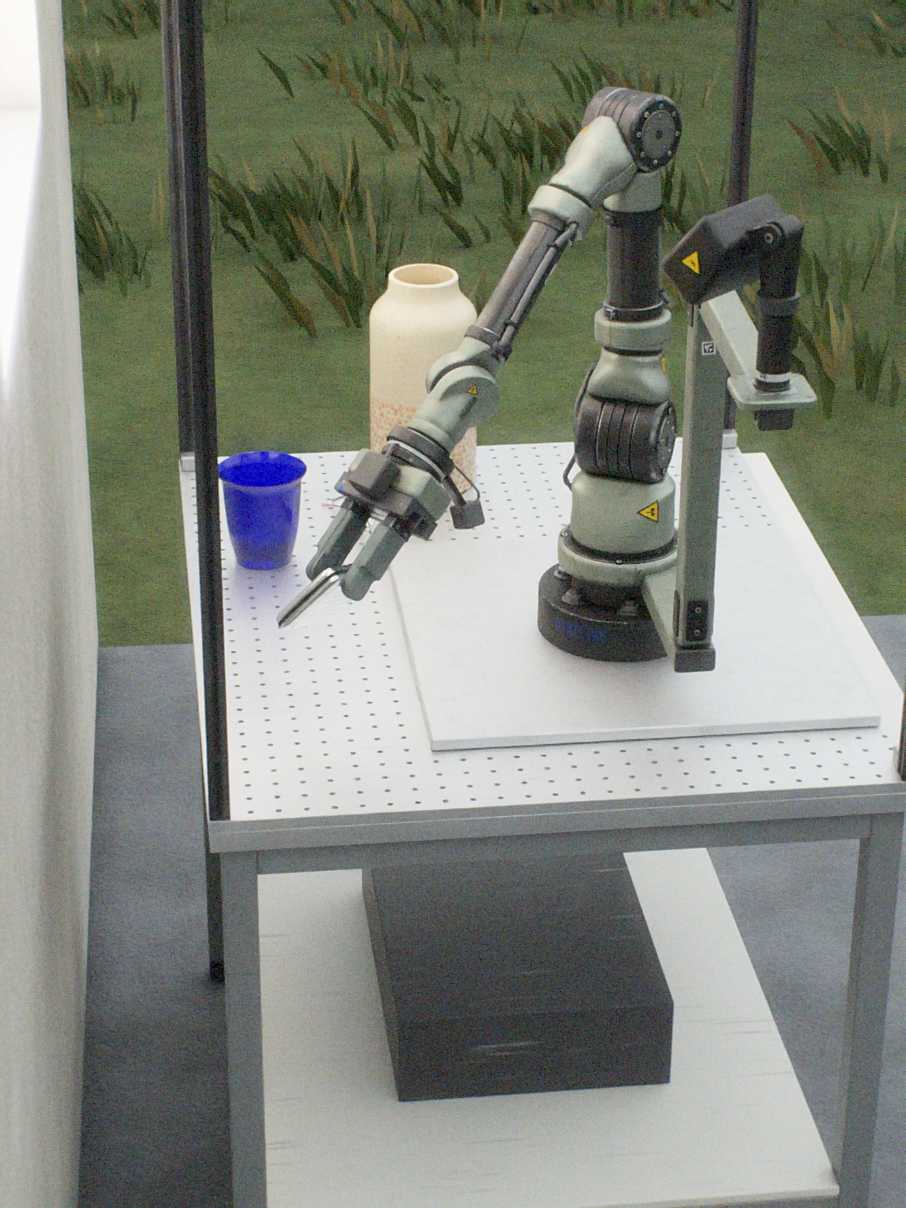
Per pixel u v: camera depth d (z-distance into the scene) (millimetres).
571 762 2585
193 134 2200
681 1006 3065
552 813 2524
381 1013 3047
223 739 2445
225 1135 3232
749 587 2901
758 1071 2955
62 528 3349
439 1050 2874
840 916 3676
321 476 3194
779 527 3075
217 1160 3189
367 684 2724
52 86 3549
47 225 3276
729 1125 2868
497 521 3083
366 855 2530
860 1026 2691
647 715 2641
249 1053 2612
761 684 2701
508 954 2966
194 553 2999
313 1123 2865
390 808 2505
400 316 3052
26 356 2750
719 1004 3069
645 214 2615
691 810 2542
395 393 3085
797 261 2119
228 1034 2600
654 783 2550
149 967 3551
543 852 2554
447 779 2554
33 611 2698
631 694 2680
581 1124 2868
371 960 3143
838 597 2920
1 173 2977
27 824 2482
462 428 2526
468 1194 2761
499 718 2633
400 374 3072
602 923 3023
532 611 2844
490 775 2561
